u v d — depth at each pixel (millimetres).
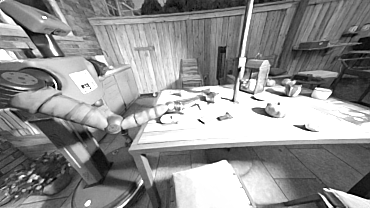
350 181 1053
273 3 2299
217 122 745
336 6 2404
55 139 683
